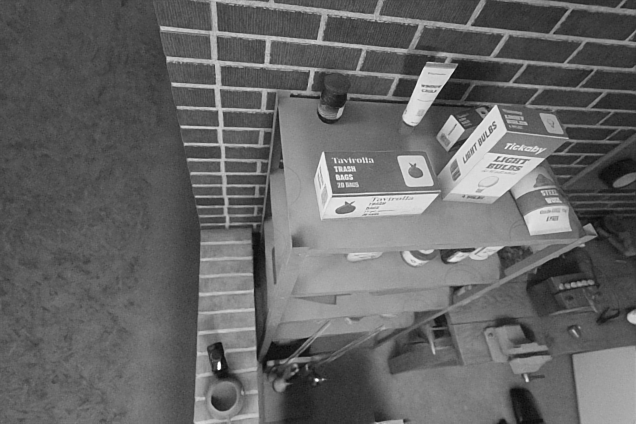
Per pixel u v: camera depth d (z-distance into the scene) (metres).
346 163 0.686
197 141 0.992
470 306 1.497
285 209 1.074
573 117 1.106
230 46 0.750
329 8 0.704
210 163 1.084
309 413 1.950
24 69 2.910
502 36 0.812
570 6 0.772
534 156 0.684
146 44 3.346
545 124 0.649
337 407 2.008
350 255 0.998
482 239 0.783
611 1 0.773
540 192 0.807
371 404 2.048
